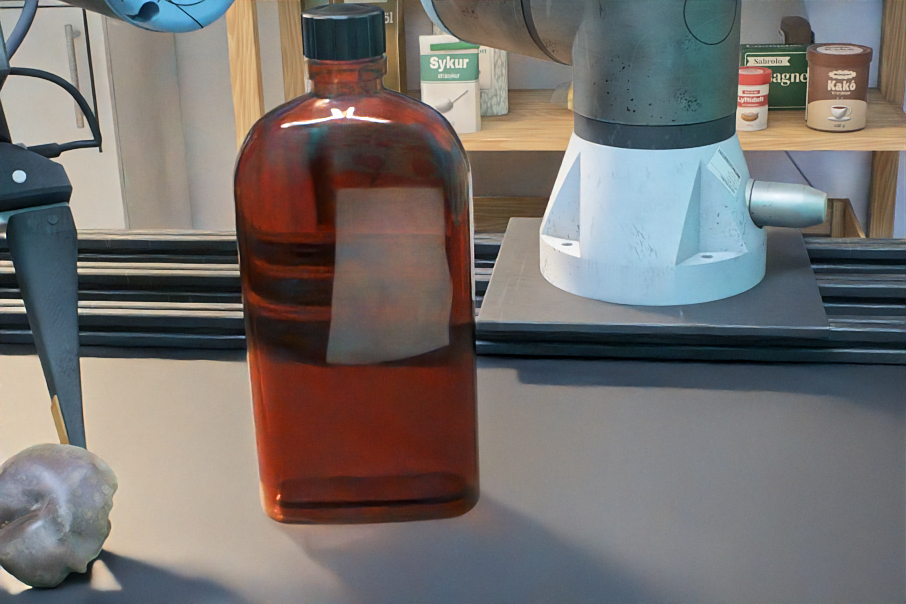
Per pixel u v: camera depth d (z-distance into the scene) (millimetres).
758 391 707
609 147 749
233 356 772
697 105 734
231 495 623
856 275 801
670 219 741
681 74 726
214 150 2718
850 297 791
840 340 730
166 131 2596
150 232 921
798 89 2347
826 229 2571
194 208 2765
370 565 564
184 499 621
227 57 2649
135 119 2428
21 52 2300
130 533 594
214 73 2663
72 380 593
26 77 2315
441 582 551
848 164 2587
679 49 721
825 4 2491
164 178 2588
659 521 589
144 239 910
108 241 913
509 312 748
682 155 741
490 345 758
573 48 763
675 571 552
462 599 539
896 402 690
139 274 845
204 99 2683
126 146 2385
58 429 594
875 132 2210
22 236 606
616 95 737
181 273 842
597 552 568
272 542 583
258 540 585
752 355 740
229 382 739
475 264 884
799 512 592
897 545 565
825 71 2186
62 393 589
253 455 659
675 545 571
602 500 608
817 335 716
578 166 770
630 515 595
